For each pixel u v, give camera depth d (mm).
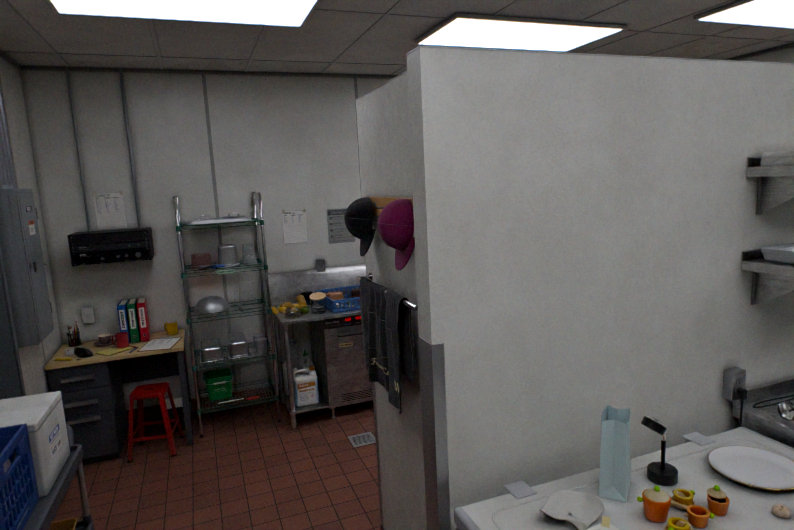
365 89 4657
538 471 1841
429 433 1716
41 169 3887
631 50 4193
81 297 4086
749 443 1928
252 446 3915
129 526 3041
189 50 3569
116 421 3821
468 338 1672
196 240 4326
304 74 4446
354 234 2251
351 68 4364
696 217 1949
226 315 4043
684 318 1994
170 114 4139
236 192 4388
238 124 4325
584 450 1904
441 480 1703
